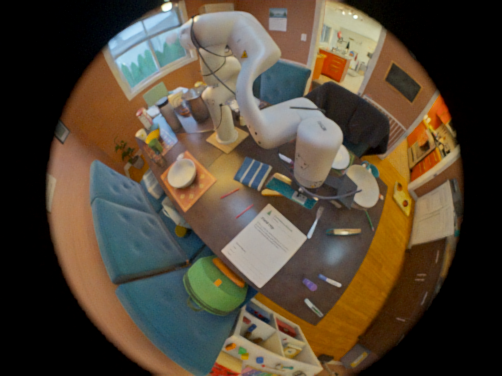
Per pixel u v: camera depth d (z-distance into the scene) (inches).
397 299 22.35
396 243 41.68
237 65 13.84
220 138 26.20
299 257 19.05
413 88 15.61
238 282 20.54
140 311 8.03
